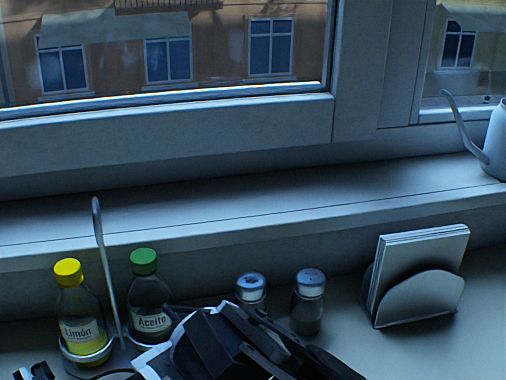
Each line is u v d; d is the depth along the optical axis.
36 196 0.646
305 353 0.343
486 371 0.566
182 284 0.657
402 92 0.712
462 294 0.687
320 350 0.378
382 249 0.600
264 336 0.335
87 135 0.602
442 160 0.773
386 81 0.696
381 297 0.632
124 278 0.628
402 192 0.686
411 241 0.593
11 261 0.543
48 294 0.610
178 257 0.633
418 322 0.641
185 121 0.628
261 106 0.645
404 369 0.573
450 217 0.726
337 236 0.685
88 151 0.613
